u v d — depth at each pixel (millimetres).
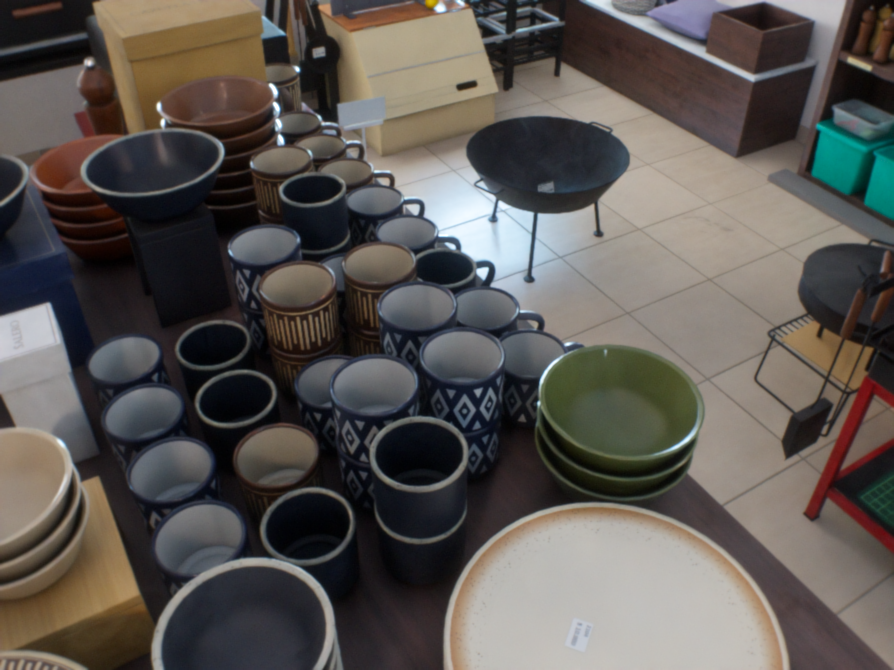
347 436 726
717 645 626
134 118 1271
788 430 2160
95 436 868
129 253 1116
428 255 1002
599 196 2916
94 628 629
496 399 763
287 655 575
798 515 2235
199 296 1011
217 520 723
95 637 635
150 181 987
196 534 729
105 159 953
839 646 686
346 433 724
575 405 803
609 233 3314
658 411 792
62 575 621
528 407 853
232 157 1085
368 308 862
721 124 3816
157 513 717
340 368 742
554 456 751
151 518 725
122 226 1074
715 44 3698
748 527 2206
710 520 789
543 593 663
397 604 719
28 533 563
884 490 2120
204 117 1160
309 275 879
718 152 3858
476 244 3248
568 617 646
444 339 788
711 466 2372
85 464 840
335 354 877
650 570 679
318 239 990
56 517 591
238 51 1220
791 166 3761
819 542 2166
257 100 1156
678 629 638
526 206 2890
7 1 2377
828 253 2424
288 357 856
